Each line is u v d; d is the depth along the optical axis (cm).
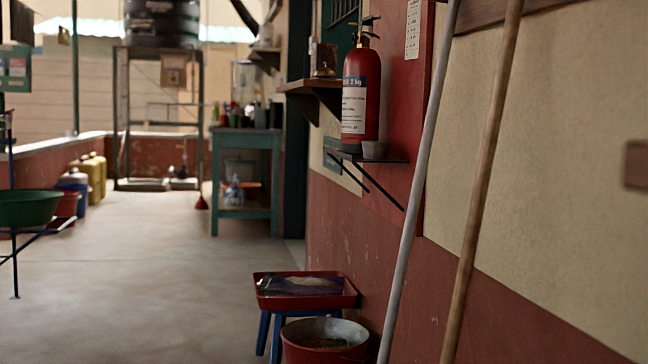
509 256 102.7
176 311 267.0
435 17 138.1
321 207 278.3
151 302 278.1
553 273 89.4
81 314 258.9
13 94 904.4
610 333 76.4
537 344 93.5
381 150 151.5
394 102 162.0
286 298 193.5
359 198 207.1
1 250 365.6
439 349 133.5
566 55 86.7
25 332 236.2
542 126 92.8
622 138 74.6
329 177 260.2
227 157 539.3
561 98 87.8
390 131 165.3
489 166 94.1
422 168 119.5
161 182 683.8
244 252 382.0
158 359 215.4
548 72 91.3
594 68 80.3
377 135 168.1
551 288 89.9
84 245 386.2
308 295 211.8
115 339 232.5
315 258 292.8
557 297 88.3
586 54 82.0
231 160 502.1
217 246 396.1
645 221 70.5
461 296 96.0
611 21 76.9
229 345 230.5
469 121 119.3
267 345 231.8
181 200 587.8
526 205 97.3
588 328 80.9
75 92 603.0
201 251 380.8
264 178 537.5
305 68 411.5
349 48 285.1
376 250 185.2
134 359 214.7
